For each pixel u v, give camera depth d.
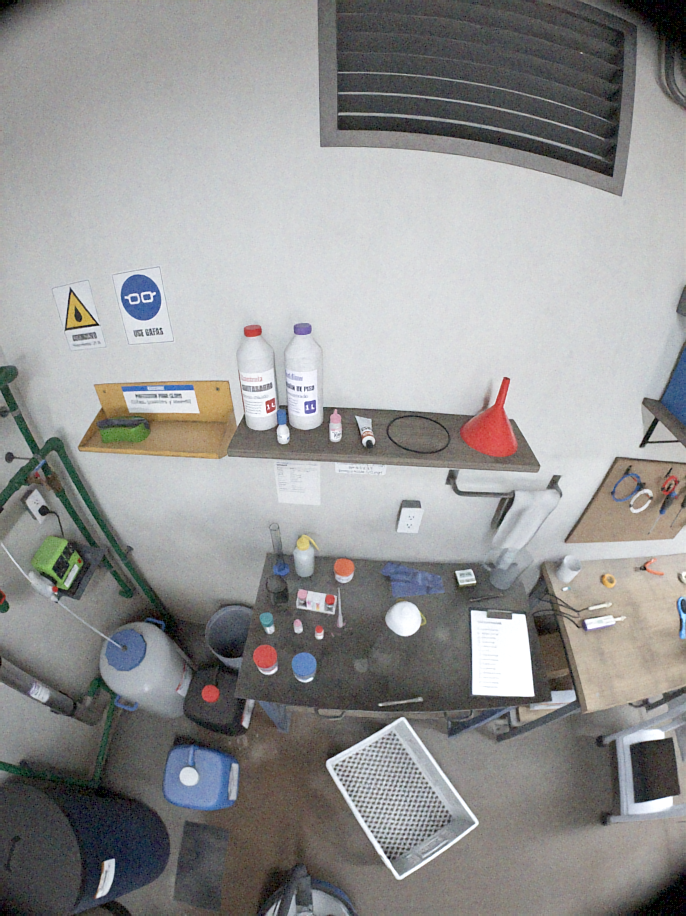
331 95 0.445
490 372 0.785
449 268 0.646
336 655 0.998
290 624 1.084
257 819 1.116
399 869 0.840
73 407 0.981
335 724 1.494
